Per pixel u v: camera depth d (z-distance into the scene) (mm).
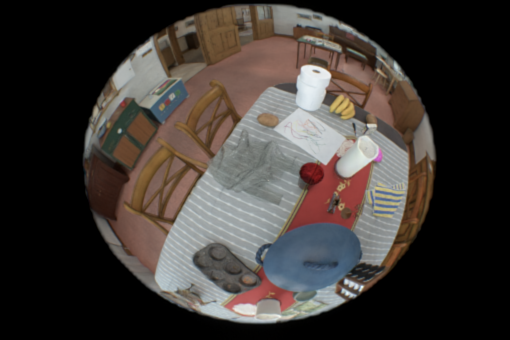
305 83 622
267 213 585
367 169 627
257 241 540
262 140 718
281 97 832
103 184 985
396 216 499
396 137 697
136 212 567
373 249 454
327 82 582
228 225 572
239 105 1839
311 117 762
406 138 1430
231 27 1808
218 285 427
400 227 754
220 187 638
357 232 513
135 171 1555
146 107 1442
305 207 584
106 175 1039
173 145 1661
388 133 711
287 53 2523
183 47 2993
